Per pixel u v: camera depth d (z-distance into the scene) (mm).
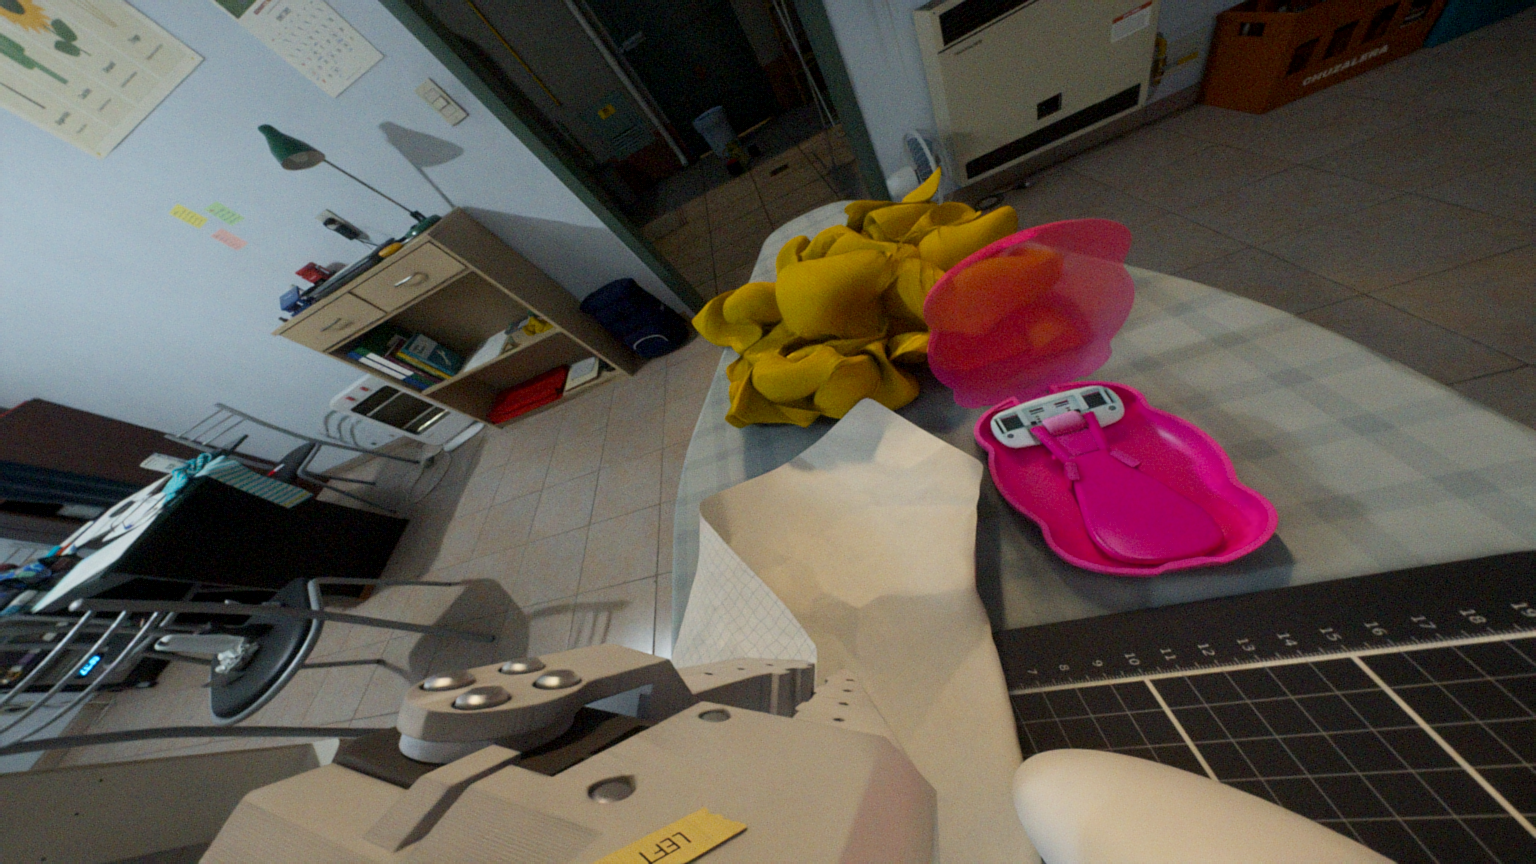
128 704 2270
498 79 3663
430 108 1391
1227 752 121
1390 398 156
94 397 2269
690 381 1896
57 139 1359
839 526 211
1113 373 206
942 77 1350
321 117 1382
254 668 1106
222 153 1434
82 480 2219
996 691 133
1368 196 1092
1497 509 129
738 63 3752
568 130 4028
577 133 4056
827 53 1374
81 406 2312
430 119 1416
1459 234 948
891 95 1495
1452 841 99
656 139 4169
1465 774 103
